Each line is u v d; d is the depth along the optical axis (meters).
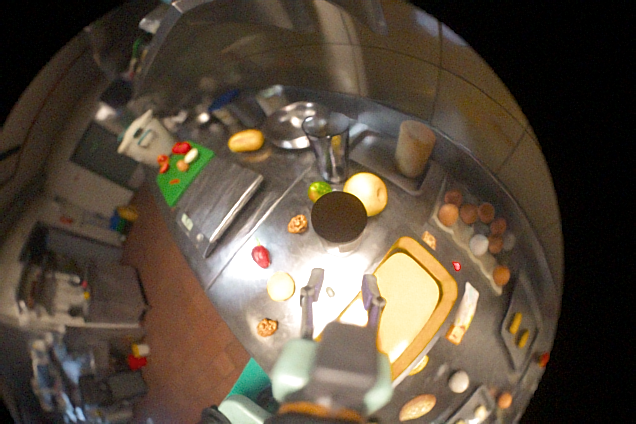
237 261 0.412
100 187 2.362
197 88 0.650
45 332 0.575
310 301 0.115
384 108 0.235
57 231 1.379
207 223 0.421
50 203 1.251
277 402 0.314
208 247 0.426
